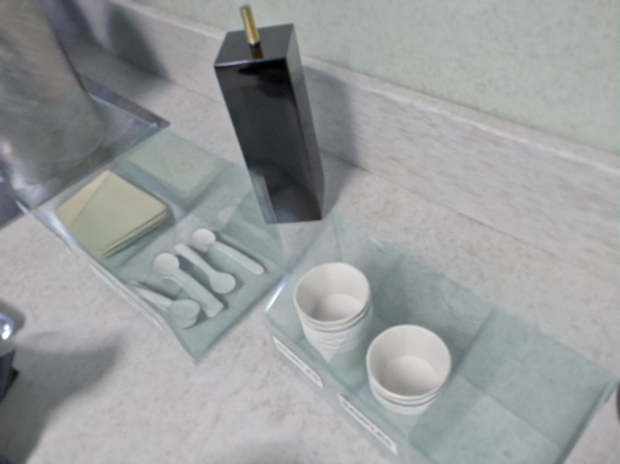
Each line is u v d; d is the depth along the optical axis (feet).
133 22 2.045
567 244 1.141
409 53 1.216
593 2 0.861
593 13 0.872
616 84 0.918
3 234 1.604
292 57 1.119
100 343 1.241
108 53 2.453
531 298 1.131
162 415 1.081
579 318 1.078
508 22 0.991
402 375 0.956
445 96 1.219
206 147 1.756
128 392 1.133
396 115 1.279
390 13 1.182
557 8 0.909
